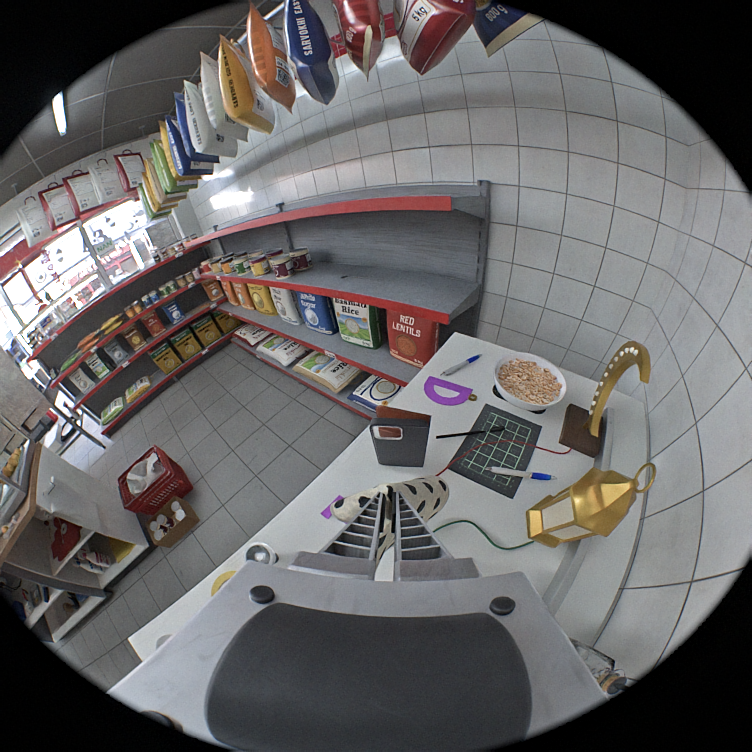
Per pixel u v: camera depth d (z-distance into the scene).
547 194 0.461
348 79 0.403
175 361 2.101
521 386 0.435
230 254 1.610
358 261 1.119
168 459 1.251
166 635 0.153
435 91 0.353
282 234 1.288
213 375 2.168
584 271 0.548
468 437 0.428
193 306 2.262
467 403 0.490
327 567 0.059
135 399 1.872
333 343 1.312
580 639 0.101
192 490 1.273
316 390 1.669
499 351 0.595
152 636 0.141
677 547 0.093
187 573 0.842
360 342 1.219
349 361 1.199
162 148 0.531
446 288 0.800
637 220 0.315
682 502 0.135
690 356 0.227
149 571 0.802
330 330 1.347
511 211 0.578
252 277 1.273
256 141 0.834
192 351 2.217
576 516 0.178
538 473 0.335
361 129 0.594
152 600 0.650
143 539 0.876
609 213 0.368
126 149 0.822
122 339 1.750
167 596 0.699
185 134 0.401
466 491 0.355
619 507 0.141
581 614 0.138
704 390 0.169
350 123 0.586
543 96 0.206
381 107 0.481
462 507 0.336
